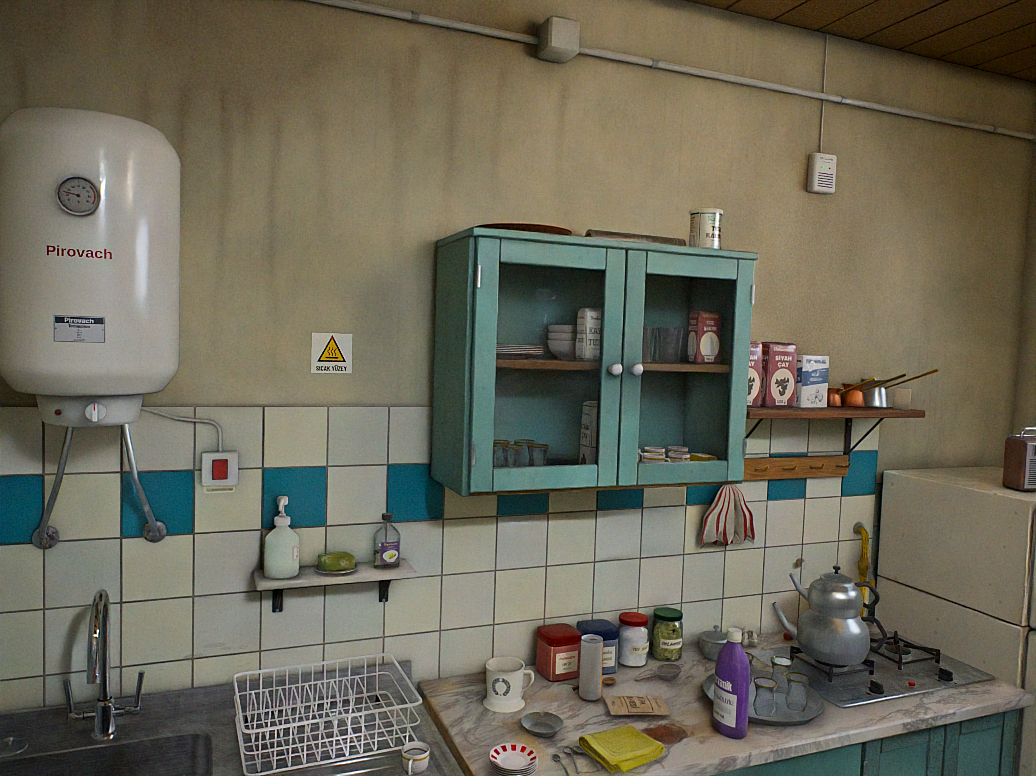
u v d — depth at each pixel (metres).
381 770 1.635
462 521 2.072
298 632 1.929
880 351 2.607
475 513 2.085
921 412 2.394
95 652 1.534
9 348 1.411
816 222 2.468
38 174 1.378
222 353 1.829
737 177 2.343
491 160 2.047
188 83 1.763
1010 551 2.193
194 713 1.835
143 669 1.800
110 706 1.718
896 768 1.963
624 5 2.162
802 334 2.477
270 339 1.868
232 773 1.605
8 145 1.389
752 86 2.341
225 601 1.859
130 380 1.474
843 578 2.175
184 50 1.755
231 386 1.841
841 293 2.526
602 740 1.734
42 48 1.653
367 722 1.837
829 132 2.463
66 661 1.739
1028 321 2.828
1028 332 2.828
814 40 2.416
